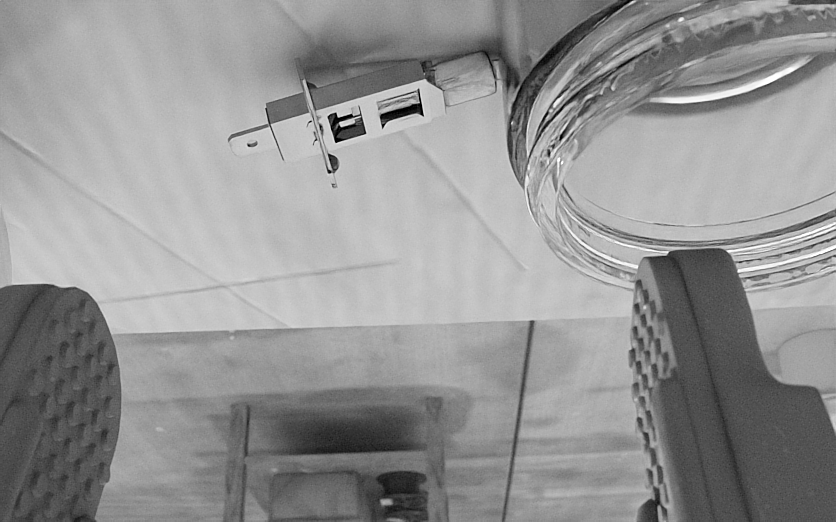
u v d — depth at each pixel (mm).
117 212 215
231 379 2611
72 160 197
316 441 3075
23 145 192
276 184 207
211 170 202
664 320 104
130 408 2793
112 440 128
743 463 86
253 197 211
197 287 247
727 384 94
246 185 207
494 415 2904
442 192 211
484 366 2572
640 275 118
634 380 128
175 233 224
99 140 191
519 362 2555
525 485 3579
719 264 109
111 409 129
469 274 244
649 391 113
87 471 119
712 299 104
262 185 207
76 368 119
